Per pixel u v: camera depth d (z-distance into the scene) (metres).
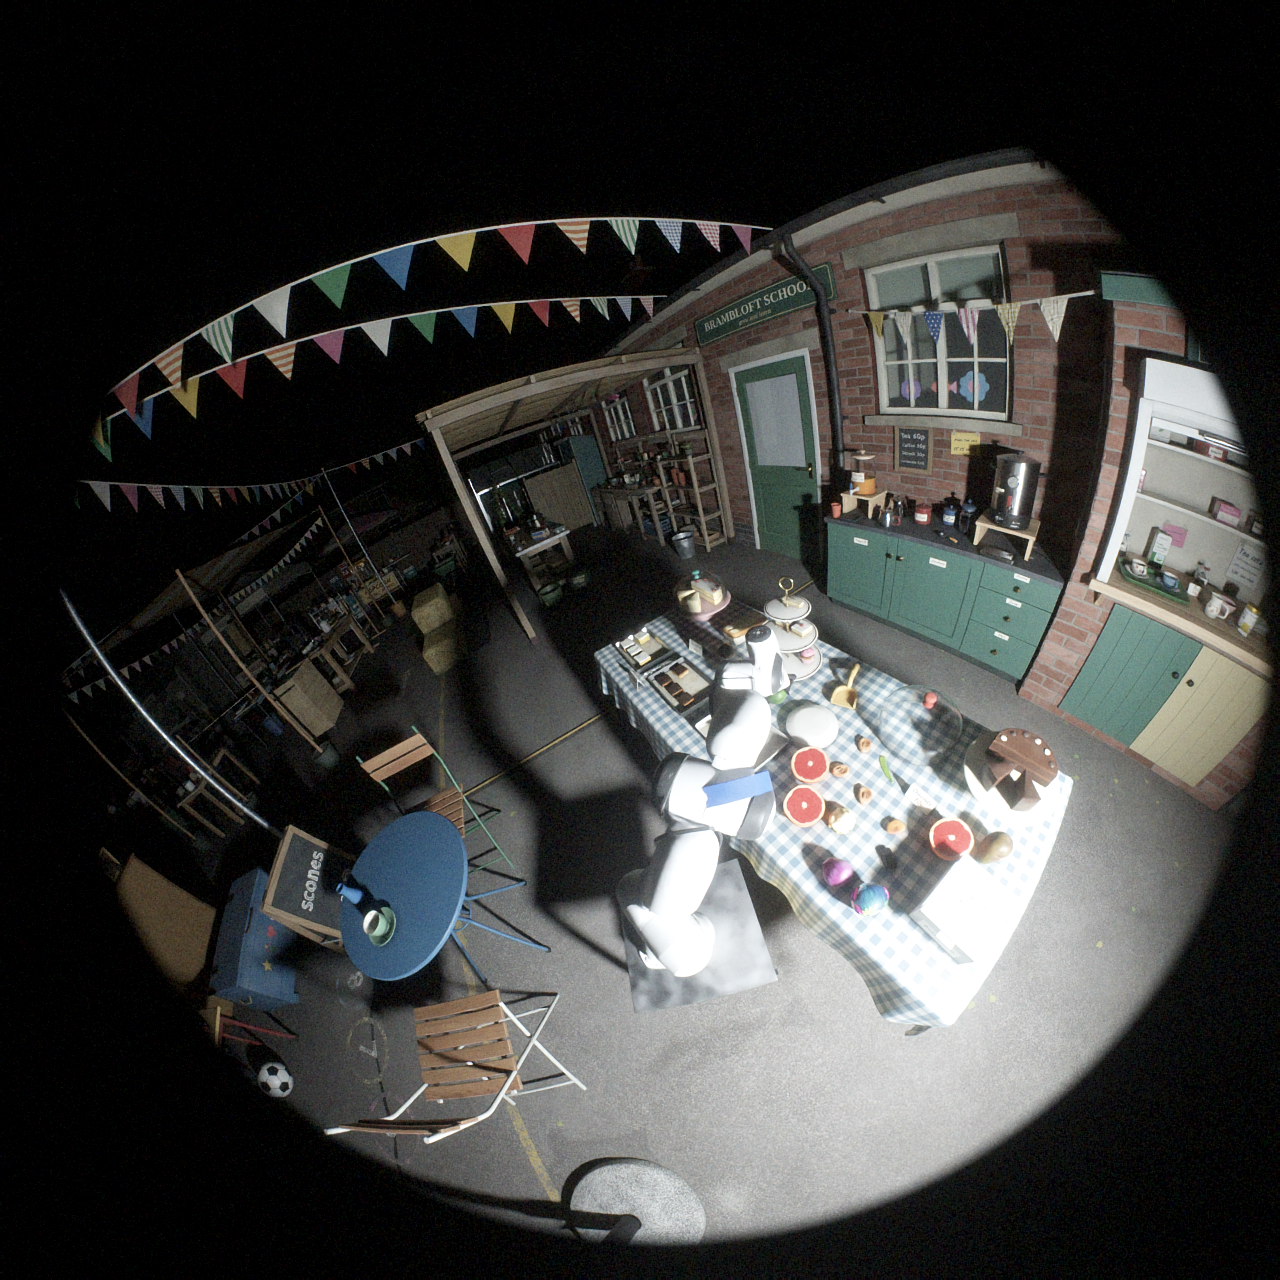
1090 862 0.658
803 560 3.451
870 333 1.650
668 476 4.654
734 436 3.322
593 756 2.044
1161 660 0.629
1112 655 0.873
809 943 0.967
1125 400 0.458
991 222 0.575
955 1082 0.339
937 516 1.918
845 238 1.257
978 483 1.607
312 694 2.746
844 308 1.639
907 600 2.025
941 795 0.696
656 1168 0.333
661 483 4.540
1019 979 0.513
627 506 5.561
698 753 1.048
